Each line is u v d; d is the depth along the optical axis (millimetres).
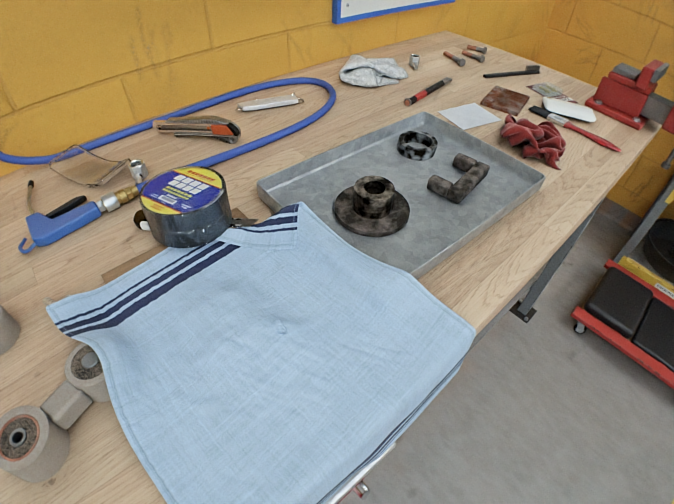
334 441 353
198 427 353
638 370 1369
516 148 733
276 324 411
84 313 421
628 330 1346
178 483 321
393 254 522
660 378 1248
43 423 311
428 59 1048
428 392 440
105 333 391
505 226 574
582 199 630
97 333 386
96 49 627
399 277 457
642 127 844
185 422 356
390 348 423
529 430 1218
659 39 1422
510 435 1207
